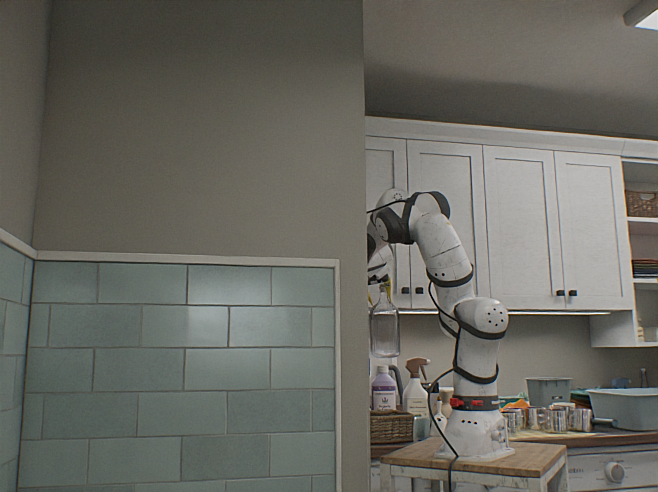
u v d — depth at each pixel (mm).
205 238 1429
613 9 1998
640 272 2687
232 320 1399
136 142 1434
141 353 1342
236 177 1473
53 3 1443
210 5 1539
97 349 1324
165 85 1475
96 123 1421
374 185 2442
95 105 1428
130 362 1334
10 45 1139
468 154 2554
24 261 1254
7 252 1140
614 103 2775
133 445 1305
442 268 1518
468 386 1478
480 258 2479
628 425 2098
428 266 1550
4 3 1094
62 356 1305
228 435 1352
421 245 1549
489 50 2280
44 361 1296
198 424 1342
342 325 1465
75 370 1306
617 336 2707
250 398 1377
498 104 2788
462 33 2156
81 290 1338
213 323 1389
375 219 1646
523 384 2776
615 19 2059
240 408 1368
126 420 1311
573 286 2552
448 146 2540
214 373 1369
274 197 1485
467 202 2521
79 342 1318
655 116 2931
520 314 2836
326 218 1505
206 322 1386
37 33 1318
